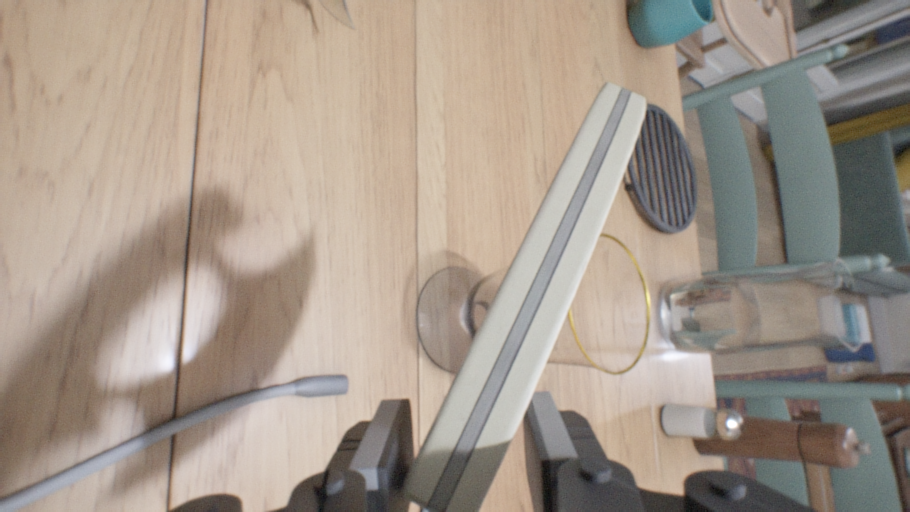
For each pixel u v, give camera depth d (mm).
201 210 321
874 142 2899
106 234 287
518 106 542
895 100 3004
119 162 297
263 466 321
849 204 2956
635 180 640
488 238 482
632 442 577
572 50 628
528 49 570
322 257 369
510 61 546
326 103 392
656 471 599
